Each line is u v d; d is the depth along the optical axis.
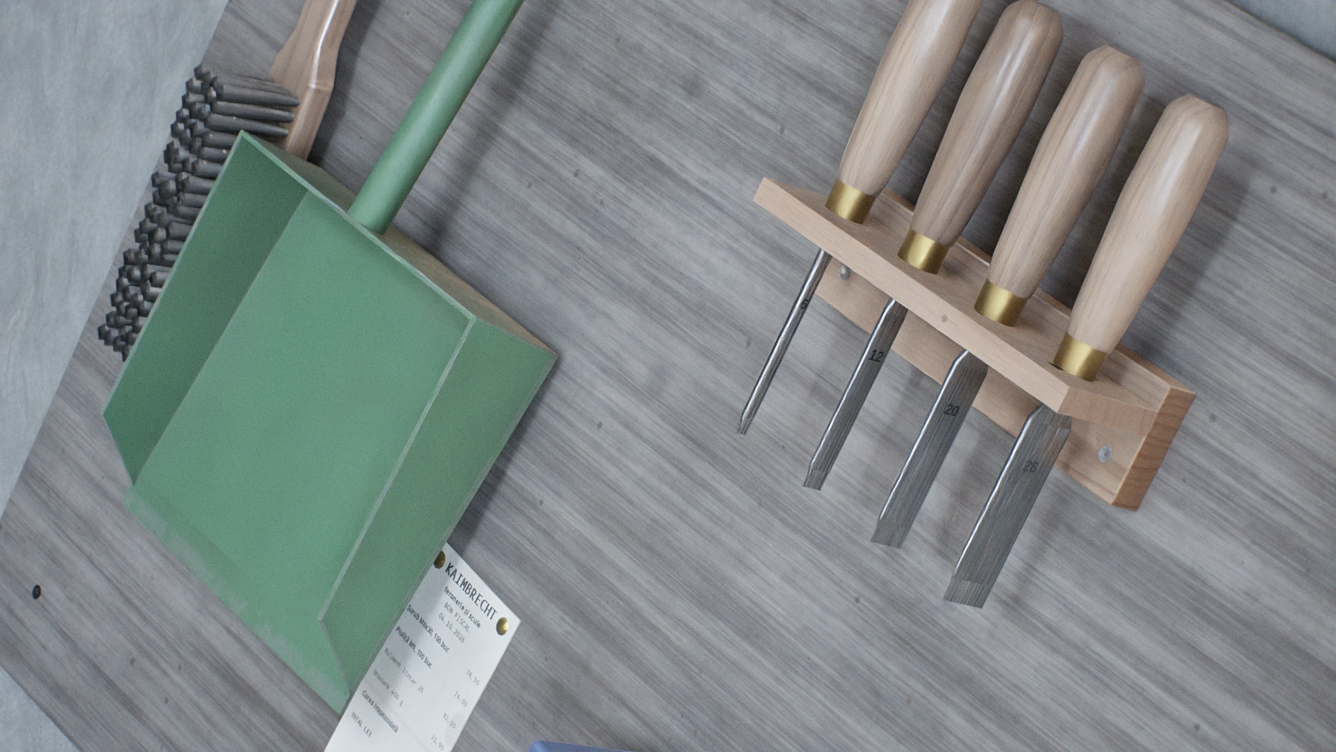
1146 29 1.735
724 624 1.855
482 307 1.966
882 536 1.724
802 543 1.829
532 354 1.951
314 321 2.084
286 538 2.047
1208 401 1.675
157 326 2.102
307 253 2.104
